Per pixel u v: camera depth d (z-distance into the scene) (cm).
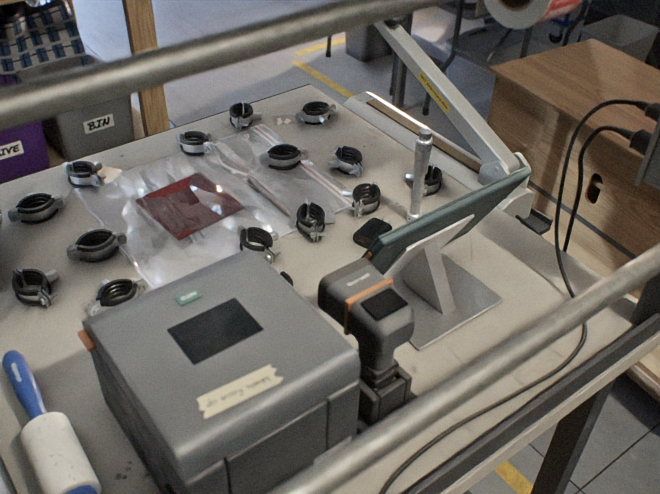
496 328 93.4
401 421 49.2
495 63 285.9
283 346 68.3
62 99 44.9
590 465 180.3
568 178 184.2
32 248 104.1
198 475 61.6
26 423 80.5
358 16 56.3
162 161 122.7
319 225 106.0
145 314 71.3
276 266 102.1
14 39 253.1
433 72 123.5
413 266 95.6
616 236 176.1
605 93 181.8
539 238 108.3
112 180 118.0
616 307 96.9
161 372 65.6
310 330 70.0
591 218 181.6
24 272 96.4
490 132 119.0
